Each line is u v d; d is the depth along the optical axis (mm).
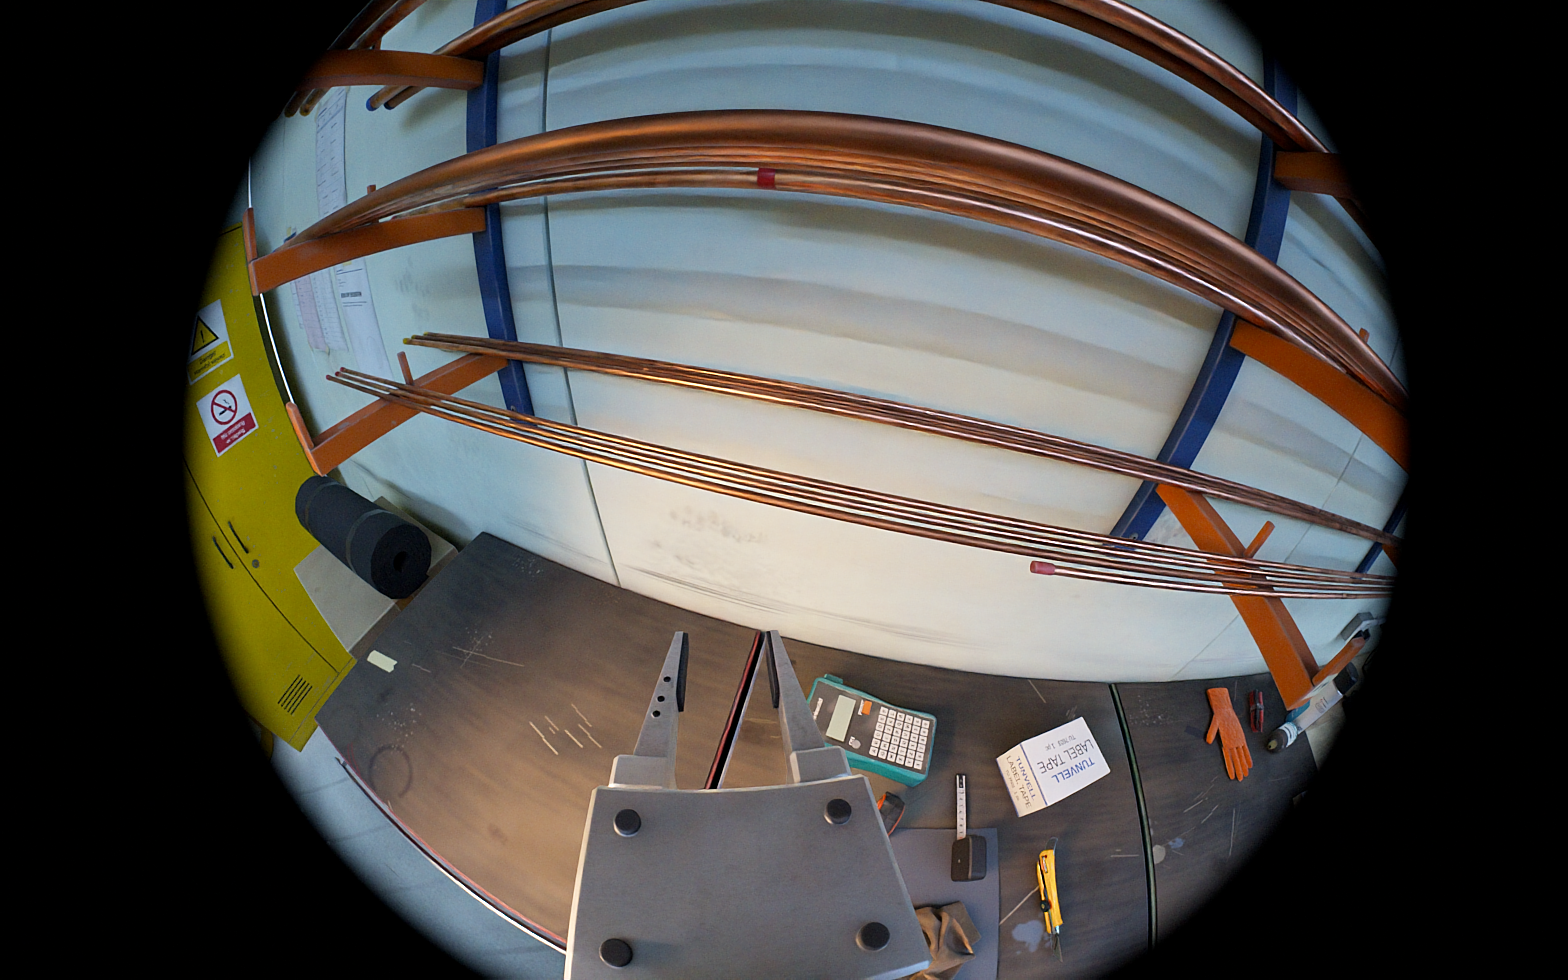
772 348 387
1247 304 198
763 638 672
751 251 341
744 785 427
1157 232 90
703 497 515
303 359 683
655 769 84
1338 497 271
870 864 55
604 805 62
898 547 487
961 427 335
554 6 183
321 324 563
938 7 198
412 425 627
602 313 406
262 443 594
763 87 262
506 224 368
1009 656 567
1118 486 374
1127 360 307
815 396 353
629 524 585
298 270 154
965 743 489
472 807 304
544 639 562
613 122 106
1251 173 174
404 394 290
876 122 94
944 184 144
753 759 460
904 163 115
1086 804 375
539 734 428
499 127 305
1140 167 220
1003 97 227
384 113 290
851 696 514
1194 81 140
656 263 364
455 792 311
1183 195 217
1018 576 472
